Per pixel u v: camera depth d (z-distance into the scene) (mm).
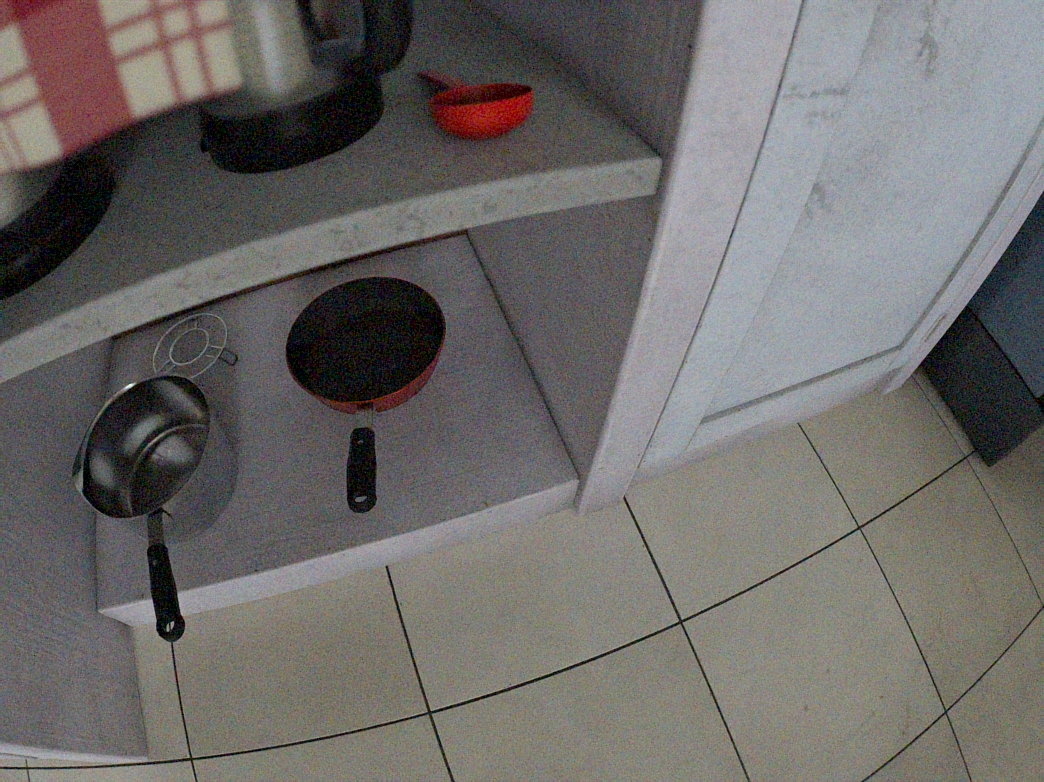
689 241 306
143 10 76
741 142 251
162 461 593
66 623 420
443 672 547
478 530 610
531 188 253
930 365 742
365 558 574
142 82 88
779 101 237
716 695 524
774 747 483
